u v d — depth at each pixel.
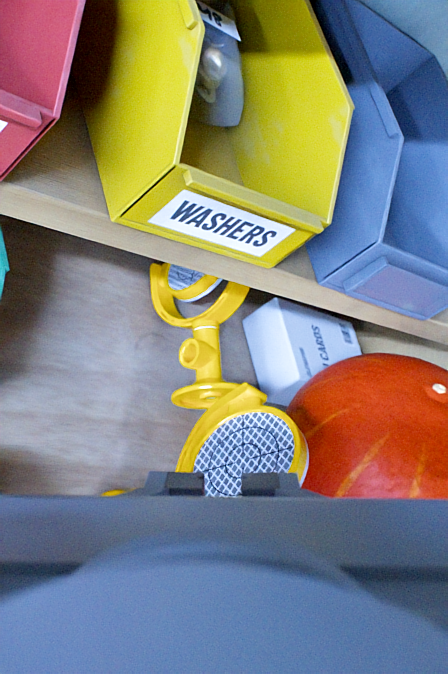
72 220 0.375
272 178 0.453
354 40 0.484
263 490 0.216
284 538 0.159
